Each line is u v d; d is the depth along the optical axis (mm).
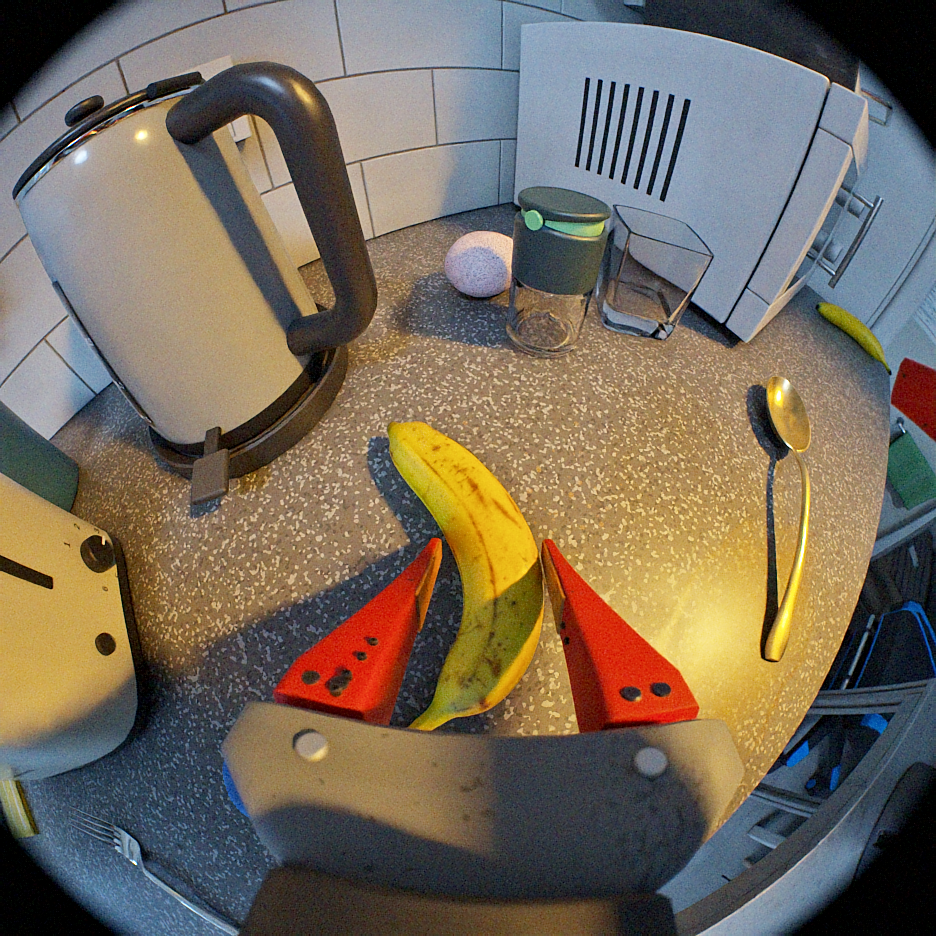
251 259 140
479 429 215
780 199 136
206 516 191
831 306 286
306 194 102
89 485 207
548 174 312
